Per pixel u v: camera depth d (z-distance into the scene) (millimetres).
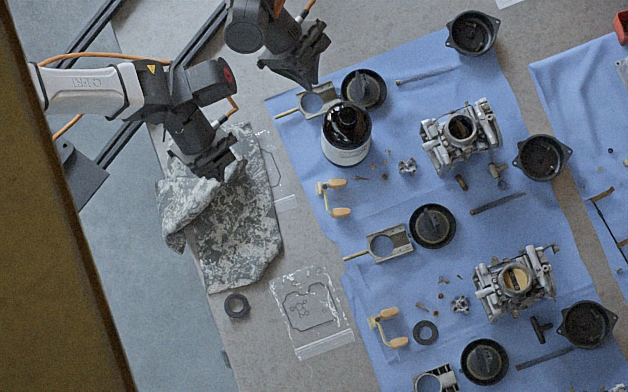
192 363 3417
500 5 2655
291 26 2360
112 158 2580
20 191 802
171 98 2305
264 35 2277
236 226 2555
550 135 2578
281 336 2523
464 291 2542
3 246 795
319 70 2626
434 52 2635
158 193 2589
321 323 2526
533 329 2529
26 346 784
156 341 3427
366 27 2644
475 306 2537
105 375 781
